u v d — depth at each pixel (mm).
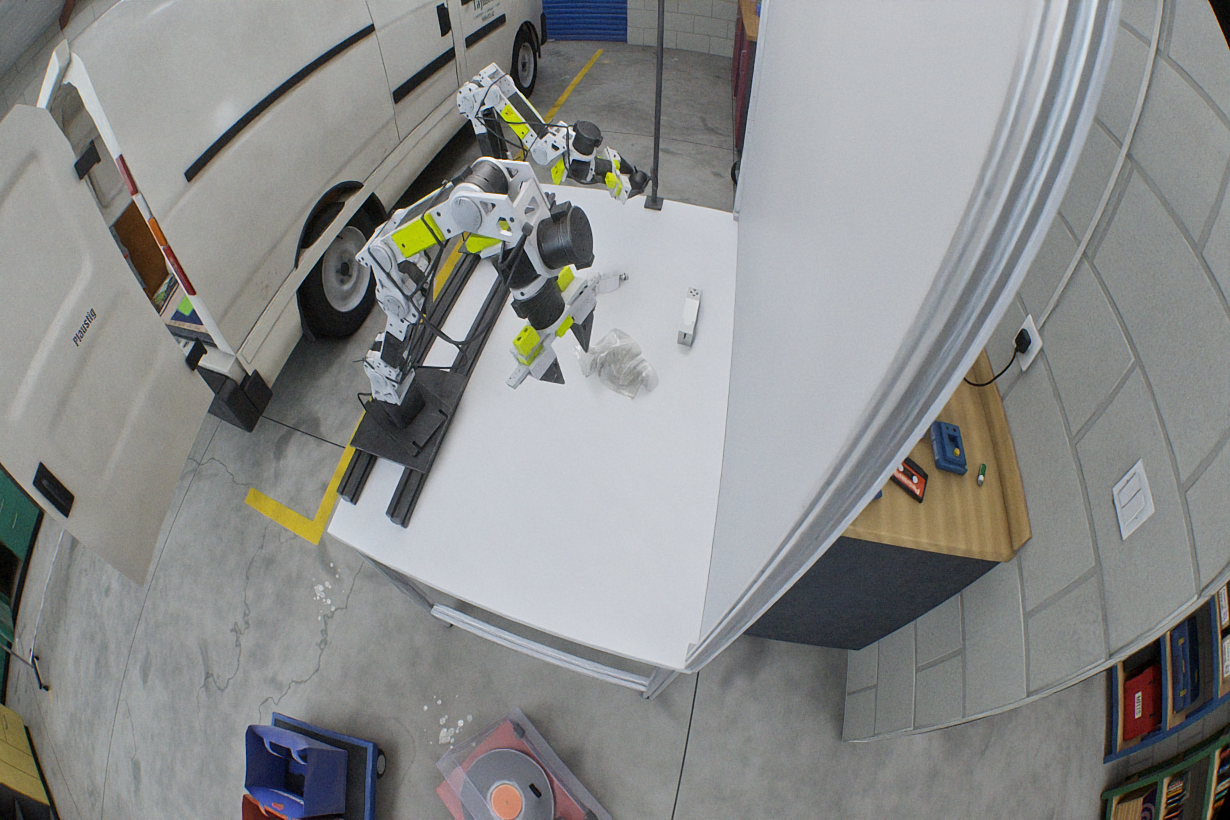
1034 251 91
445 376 997
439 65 2352
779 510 398
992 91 100
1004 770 955
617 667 1416
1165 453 227
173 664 1287
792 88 546
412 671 1407
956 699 700
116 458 840
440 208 490
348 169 1888
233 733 1189
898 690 970
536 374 614
